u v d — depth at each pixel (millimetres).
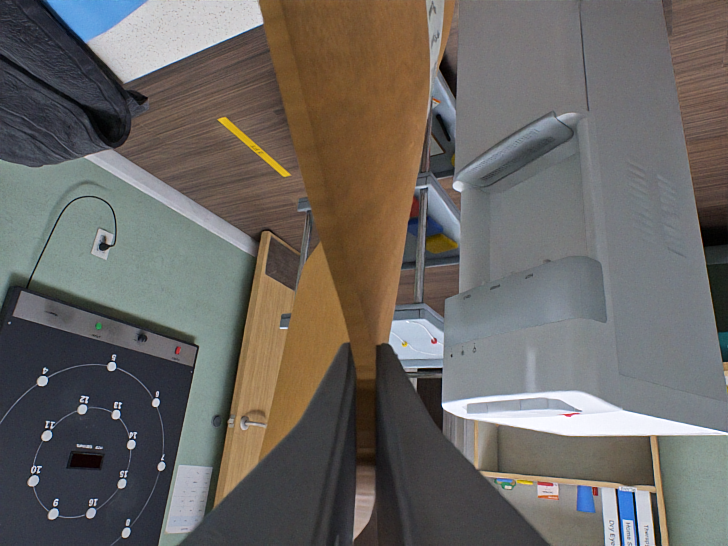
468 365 862
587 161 815
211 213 2638
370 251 91
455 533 51
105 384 1992
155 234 2333
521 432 2584
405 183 117
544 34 937
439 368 5848
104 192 2131
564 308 723
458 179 1055
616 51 960
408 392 78
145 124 1977
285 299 2834
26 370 1747
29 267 1839
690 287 858
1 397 1672
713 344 845
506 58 1011
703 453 2208
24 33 329
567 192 928
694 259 891
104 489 1945
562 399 704
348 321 82
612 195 817
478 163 995
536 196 994
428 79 148
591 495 2132
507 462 2566
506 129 953
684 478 2209
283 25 67
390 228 104
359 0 89
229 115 1876
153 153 2166
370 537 4077
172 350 2283
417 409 74
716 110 1621
